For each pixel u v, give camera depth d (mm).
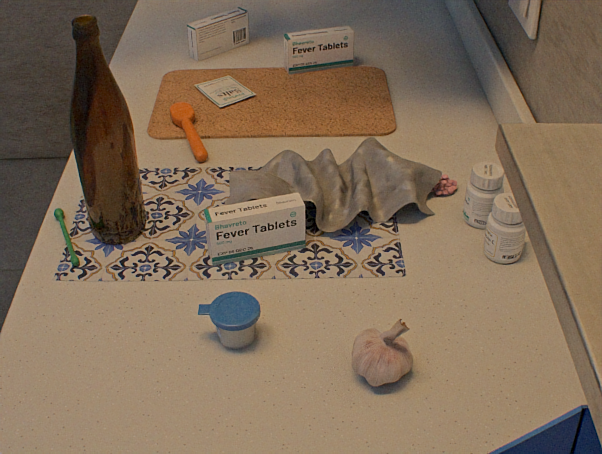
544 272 276
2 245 2312
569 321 249
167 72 1220
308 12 1406
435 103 1132
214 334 768
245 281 830
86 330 772
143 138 1062
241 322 727
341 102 1125
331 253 864
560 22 854
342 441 664
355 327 774
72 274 838
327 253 864
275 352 749
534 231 288
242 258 852
